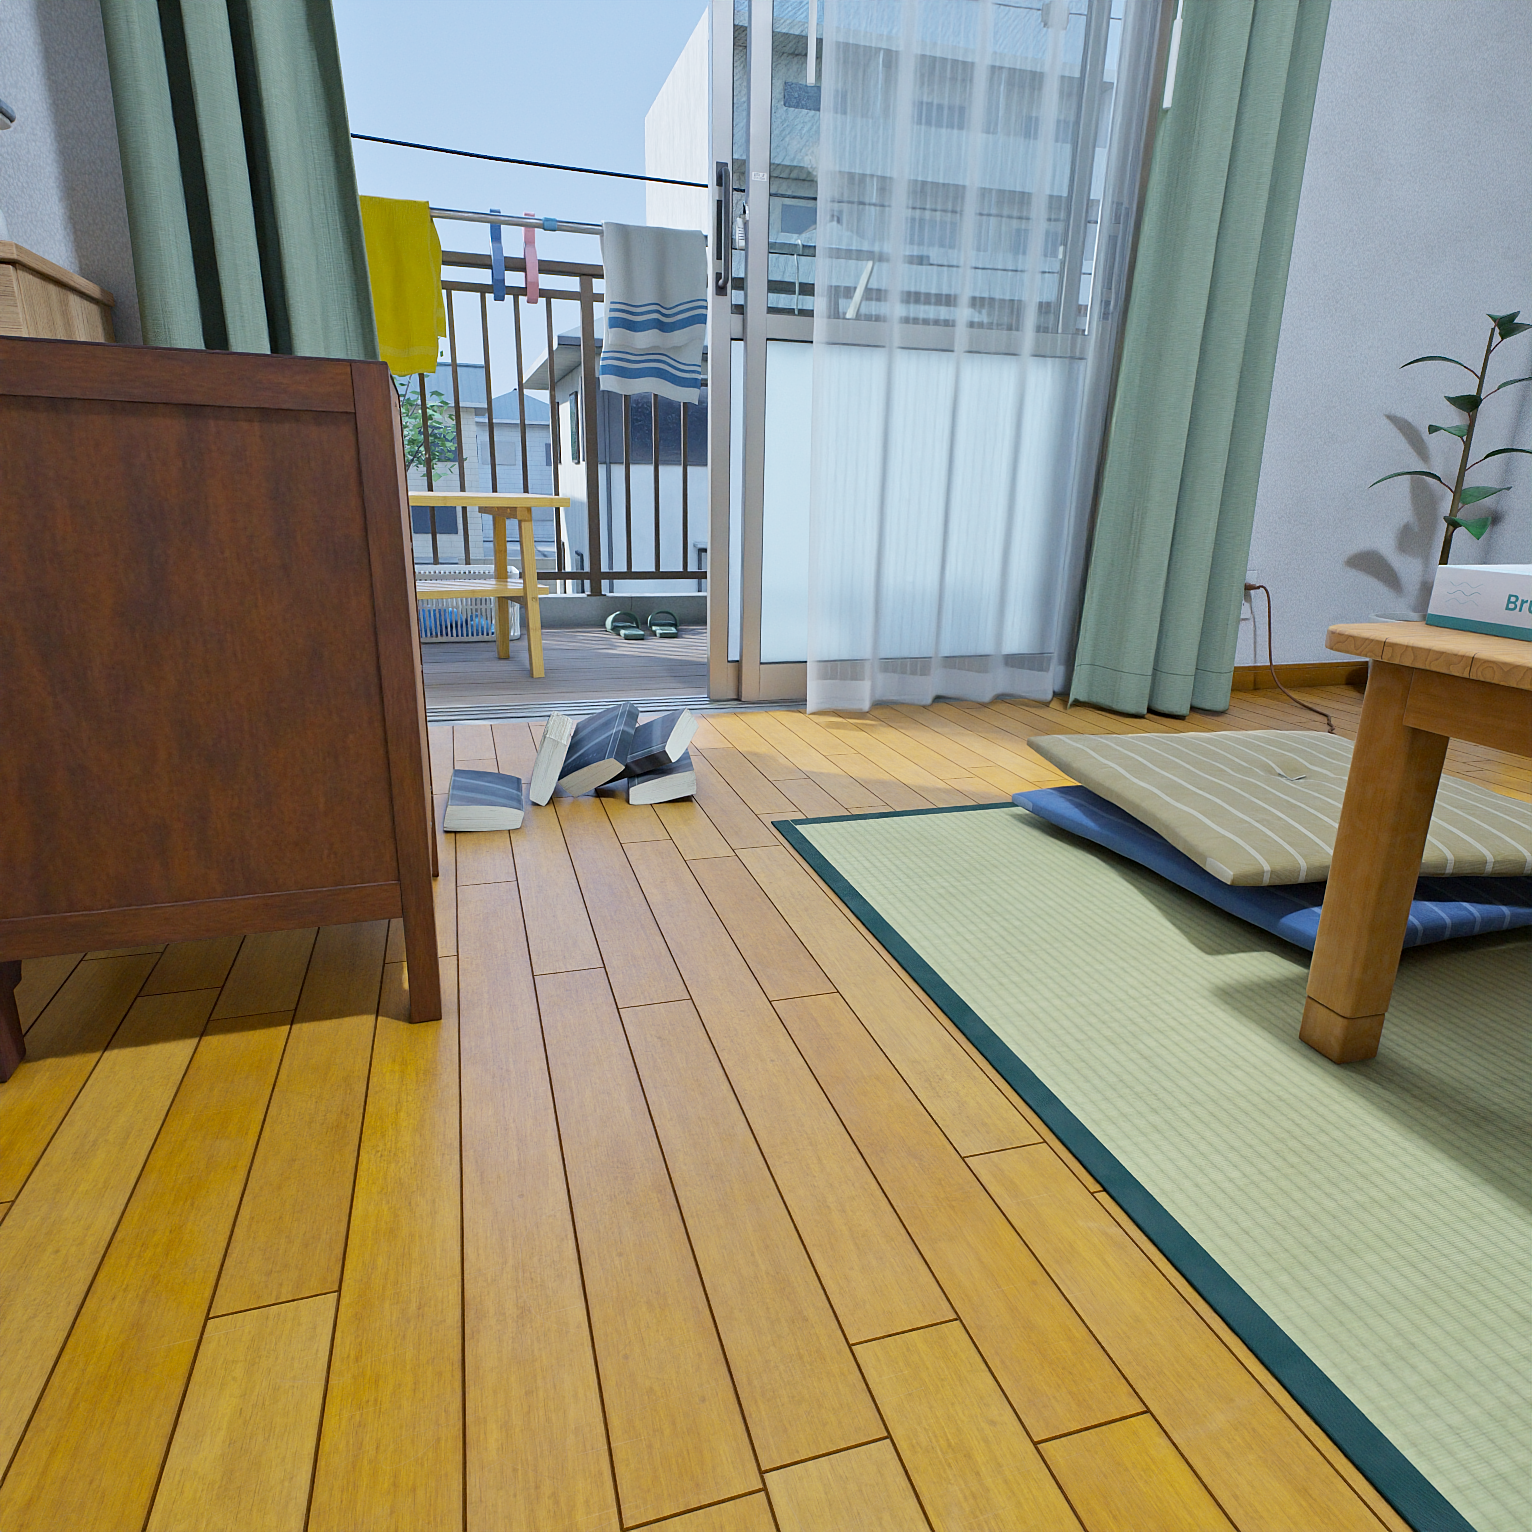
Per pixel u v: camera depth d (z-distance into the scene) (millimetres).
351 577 849
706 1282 673
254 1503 530
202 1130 816
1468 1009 1047
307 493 821
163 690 829
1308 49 1957
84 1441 562
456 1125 826
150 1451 556
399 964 1090
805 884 1327
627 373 3026
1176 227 2063
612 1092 874
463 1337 629
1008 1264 695
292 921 910
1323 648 2707
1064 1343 634
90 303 1615
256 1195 745
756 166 2030
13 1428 569
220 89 1480
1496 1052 969
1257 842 1145
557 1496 534
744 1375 605
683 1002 1024
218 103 1480
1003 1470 553
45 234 1671
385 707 883
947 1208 746
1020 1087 888
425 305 2794
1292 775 1422
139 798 846
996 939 1173
